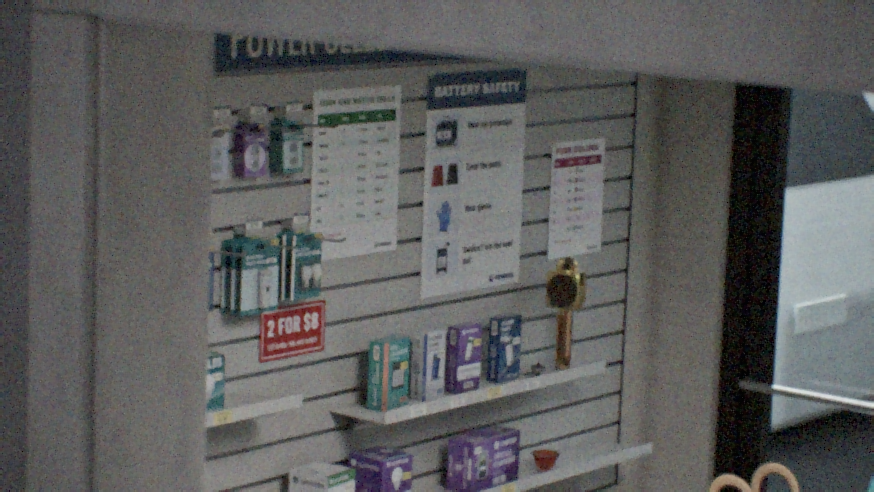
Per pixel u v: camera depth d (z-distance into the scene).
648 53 1.527
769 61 1.468
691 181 5.753
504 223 5.302
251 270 4.575
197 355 2.016
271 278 4.624
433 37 1.642
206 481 4.641
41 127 1.920
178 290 1.987
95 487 1.944
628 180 5.680
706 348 5.774
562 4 1.567
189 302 2.000
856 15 1.426
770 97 5.641
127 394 1.956
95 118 1.895
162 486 2.003
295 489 4.774
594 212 5.580
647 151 5.763
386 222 4.972
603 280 5.652
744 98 5.666
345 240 4.875
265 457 4.770
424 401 5.017
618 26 1.540
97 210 1.908
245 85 4.581
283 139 4.630
